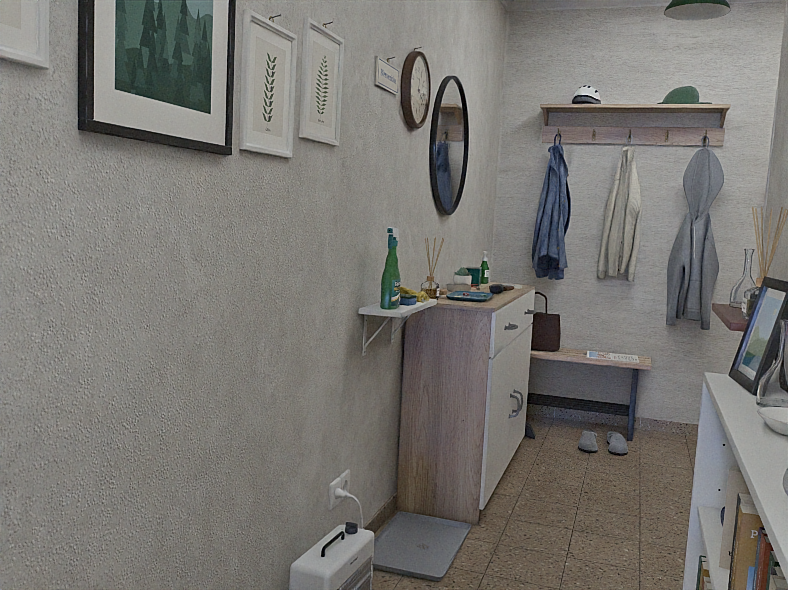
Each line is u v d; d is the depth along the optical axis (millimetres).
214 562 1683
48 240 1131
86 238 1208
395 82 2569
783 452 996
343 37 2134
